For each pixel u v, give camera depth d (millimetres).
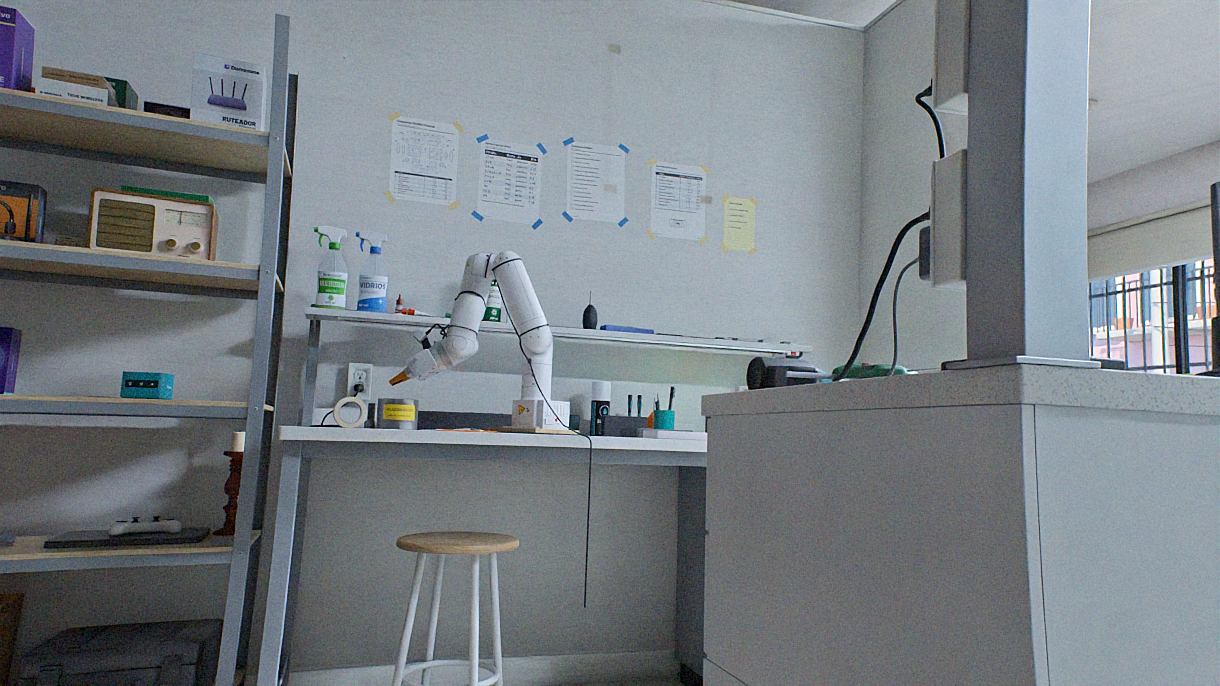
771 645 957
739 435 1066
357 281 2690
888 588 763
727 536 1081
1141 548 647
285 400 2593
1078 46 679
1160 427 664
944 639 693
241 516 2145
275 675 1904
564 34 2990
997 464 648
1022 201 651
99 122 2246
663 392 2968
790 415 946
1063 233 658
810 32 3299
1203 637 653
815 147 3258
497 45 2911
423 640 2644
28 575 2371
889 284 3077
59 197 2479
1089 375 648
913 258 2959
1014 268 651
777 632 946
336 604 2580
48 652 2066
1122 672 630
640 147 3036
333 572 2586
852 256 3260
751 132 3180
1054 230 656
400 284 2729
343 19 2763
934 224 737
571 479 2836
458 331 2166
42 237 2391
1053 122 666
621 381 2925
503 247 2845
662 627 2881
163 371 2506
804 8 3688
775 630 950
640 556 2882
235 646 2116
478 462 2747
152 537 2160
